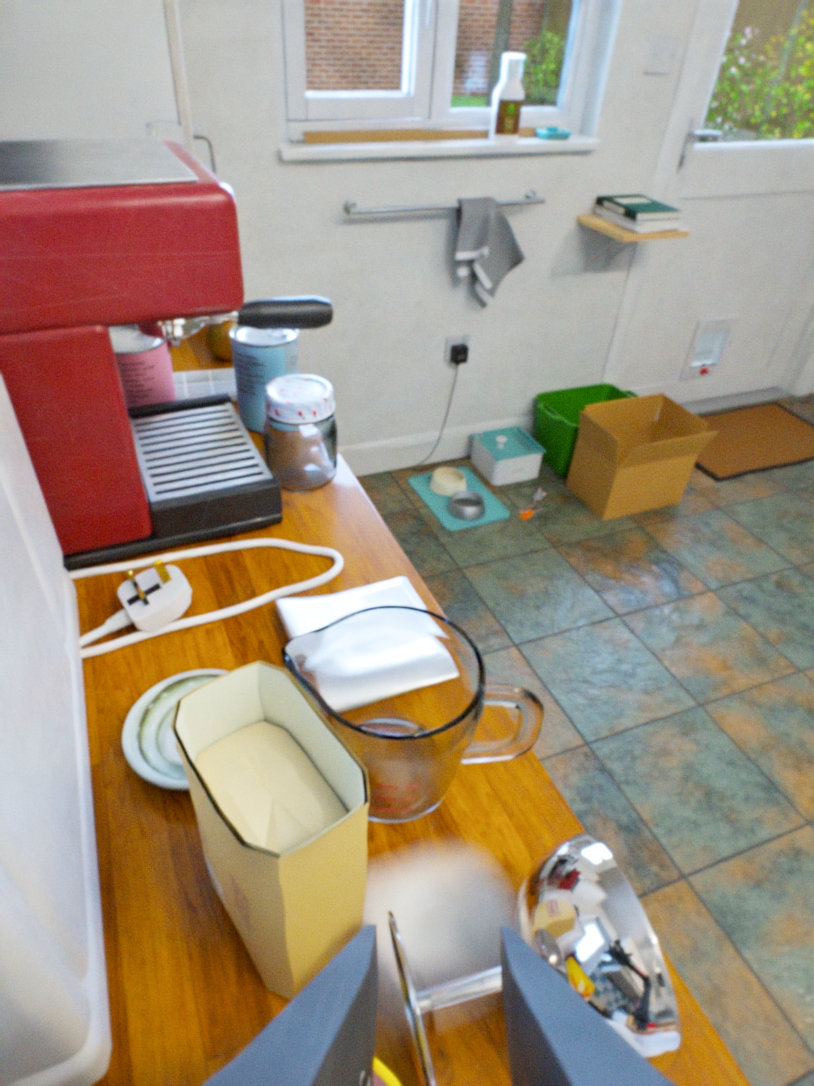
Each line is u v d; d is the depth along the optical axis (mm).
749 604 1966
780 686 1732
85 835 377
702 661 1789
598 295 2341
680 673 1754
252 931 320
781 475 2517
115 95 1047
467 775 458
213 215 470
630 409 2300
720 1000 1179
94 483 553
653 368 2764
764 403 2972
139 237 460
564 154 1996
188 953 368
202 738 336
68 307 468
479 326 2244
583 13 1865
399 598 588
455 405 2404
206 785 282
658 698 1688
